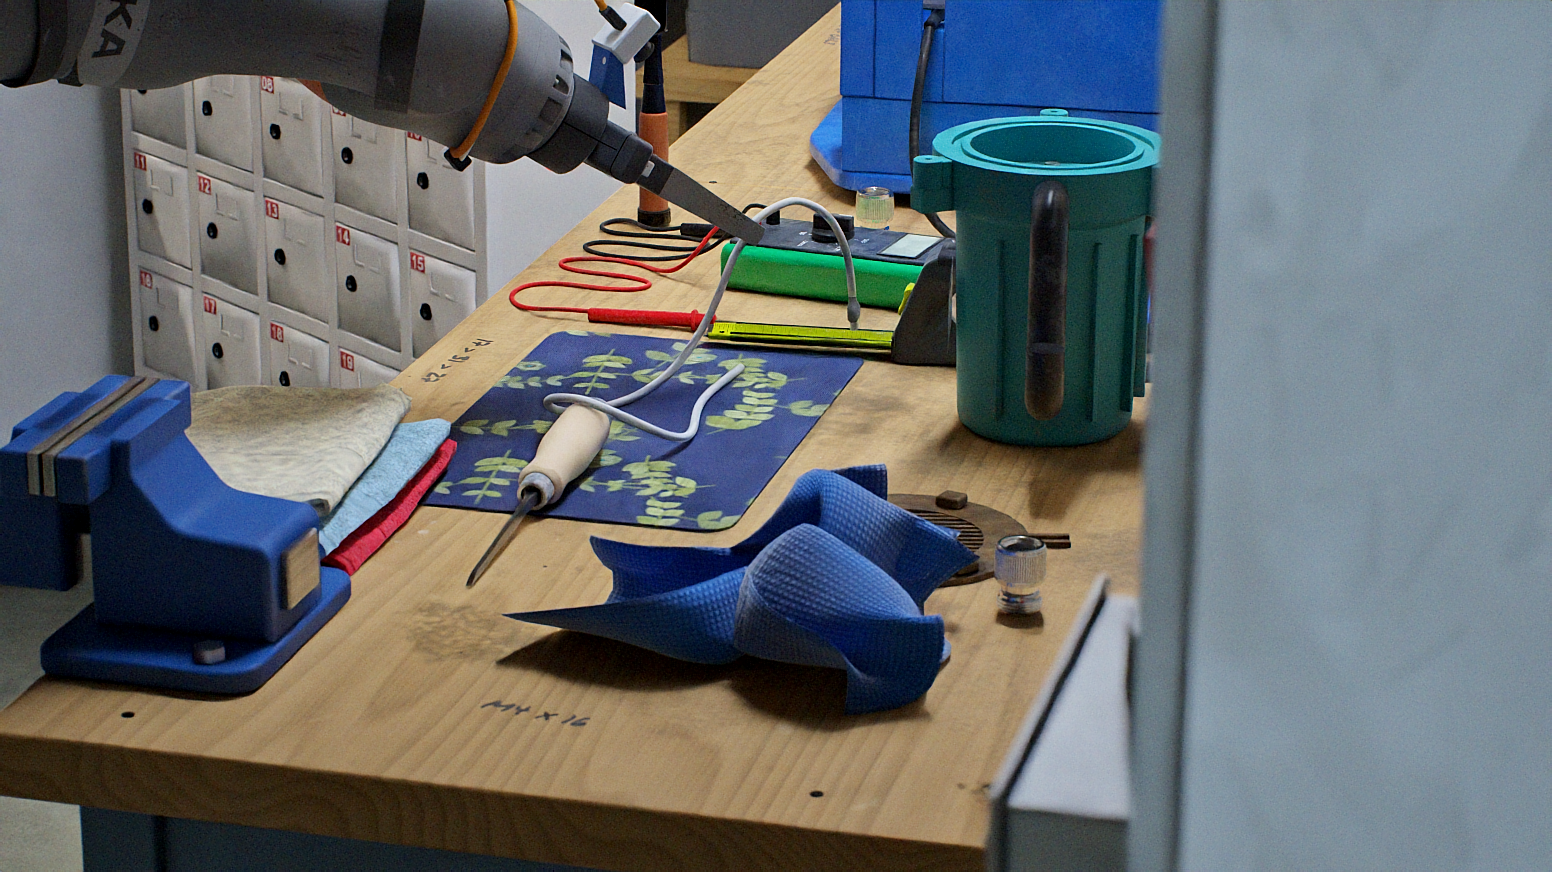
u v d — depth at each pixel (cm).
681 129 553.0
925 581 208.2
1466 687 75.6
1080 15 285.8
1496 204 72.3
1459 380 73.7
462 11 225.4
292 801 189.5
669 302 268.6
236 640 201.5
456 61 225.8
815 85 334.6
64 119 437.7
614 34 239.9
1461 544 74.7
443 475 231.3
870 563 199.3
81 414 203.7
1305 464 75.0
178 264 429.5
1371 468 74.7
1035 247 226.3
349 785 188.3
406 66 223.4
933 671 196.3
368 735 192.8
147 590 201.8
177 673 197.7
